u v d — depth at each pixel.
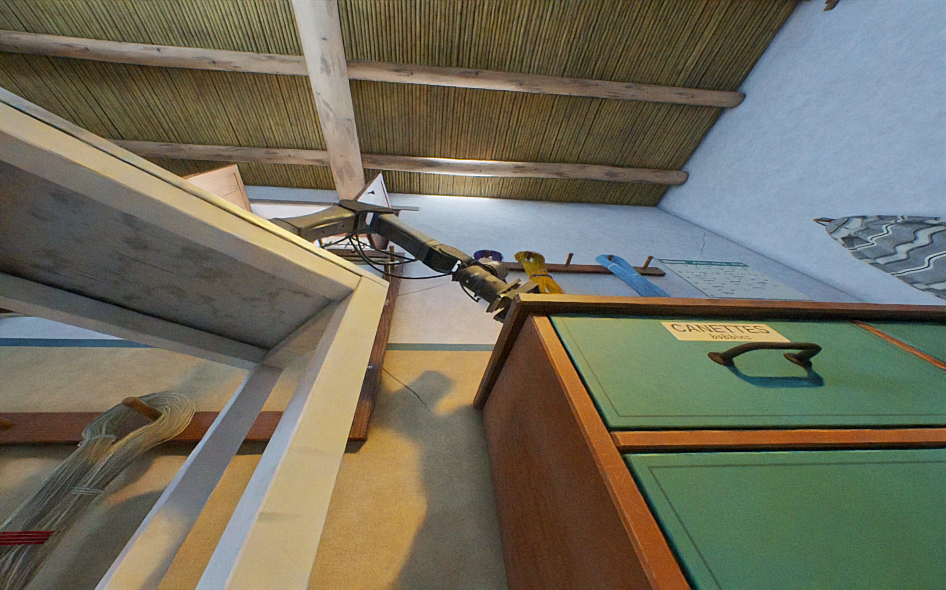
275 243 0.288
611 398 0.273
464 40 1.625
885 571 0.176
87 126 1.882
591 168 2.104
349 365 0.242
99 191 0.226
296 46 1.615
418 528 0.478
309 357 0.780
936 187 1.093
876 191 1.241
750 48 1.689
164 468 0.529
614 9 1.540
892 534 0.193
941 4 1.102
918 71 1.148
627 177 2.151
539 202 2.337
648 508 0.199
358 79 1.675
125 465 0.451
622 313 0.398
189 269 0.332
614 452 0.229
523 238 1.634
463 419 0.652
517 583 0.381
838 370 0.326
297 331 0.409
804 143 1.491
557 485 0.284
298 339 0.392
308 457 0.175
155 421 0.512
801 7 1.529
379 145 2.035
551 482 0.297
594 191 2.351
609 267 1.220
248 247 0.272
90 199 0.264
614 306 0.386
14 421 0.553
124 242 0.301
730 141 1.866
